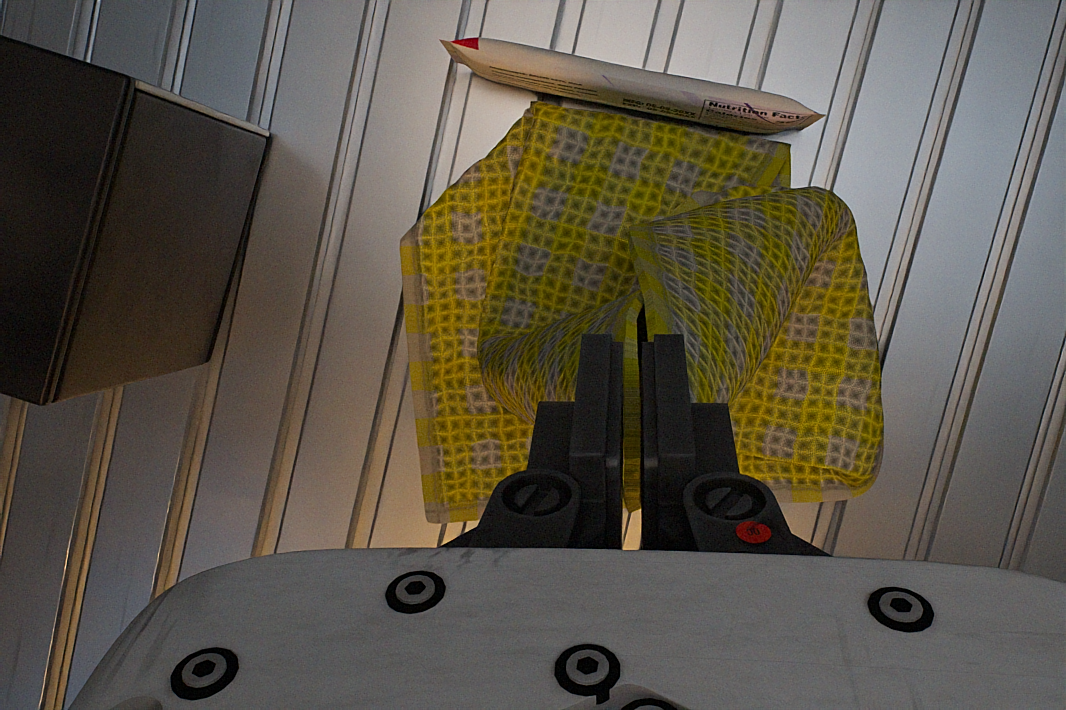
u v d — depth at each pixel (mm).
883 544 429
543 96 422
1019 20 407
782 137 414
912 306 419
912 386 422
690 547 124
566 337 275
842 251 399
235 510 439
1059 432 423
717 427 153
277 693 82
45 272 299
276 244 426
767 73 412
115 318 331
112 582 444
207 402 447
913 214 427
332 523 438
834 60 411
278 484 449
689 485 130
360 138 433
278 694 82
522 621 88
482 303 423
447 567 95
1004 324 418
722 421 154
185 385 434
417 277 422
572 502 127
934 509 432
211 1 418
